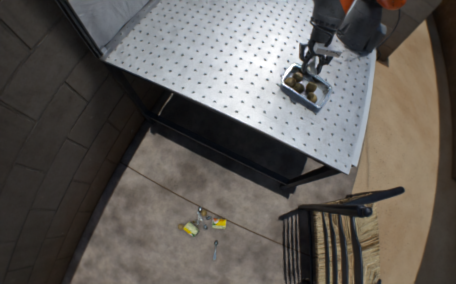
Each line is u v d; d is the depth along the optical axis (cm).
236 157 146.5
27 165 76.5
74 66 83.4
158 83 85.1
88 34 75.1
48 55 66.6
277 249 148.2
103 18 80.8
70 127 97.4
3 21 42.1
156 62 88.4
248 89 85.3
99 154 133.0
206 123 177.2
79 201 128.0
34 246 92.5
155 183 161.0
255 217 155.5
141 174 162.9
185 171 164.5
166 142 171.1
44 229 99.0
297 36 96.2
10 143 63.8
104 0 75.6
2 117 56.5
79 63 85.0
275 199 160.0
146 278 137.8
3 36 44.6
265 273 142.4
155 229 150.0
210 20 97.4
